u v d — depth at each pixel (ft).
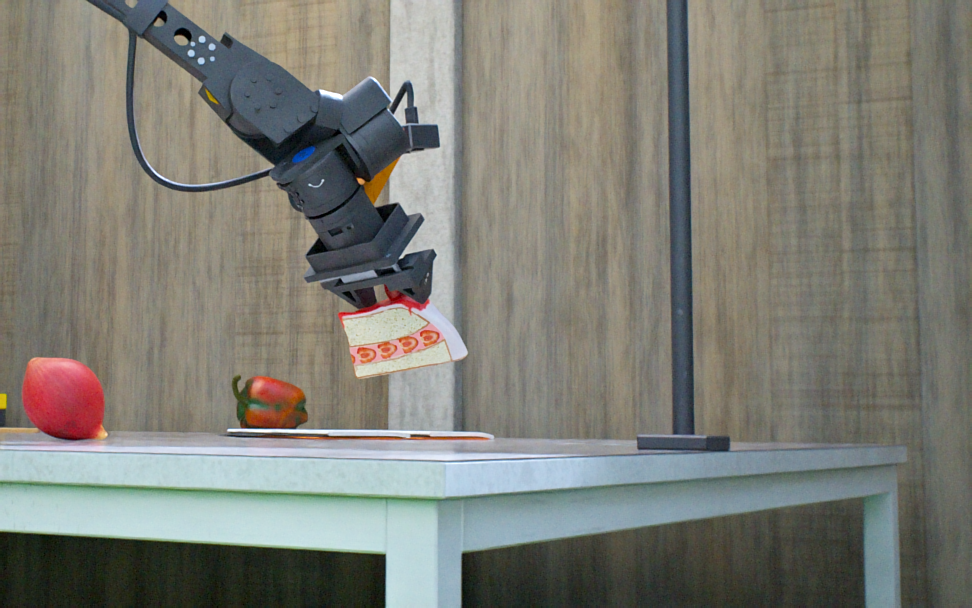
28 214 8.904
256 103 4.791
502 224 7.538
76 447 3.821
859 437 6.665
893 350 6.639
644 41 7.286
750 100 7.032
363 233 4.890
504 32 7.633
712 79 7.117
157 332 8.411
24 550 8.686
